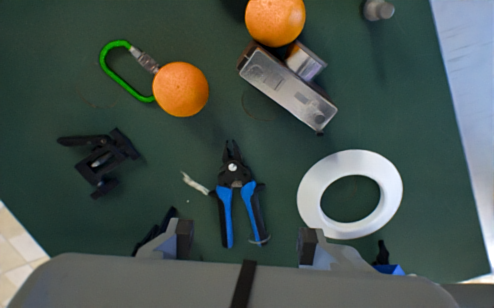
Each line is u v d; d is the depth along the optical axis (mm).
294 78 435
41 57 513
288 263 667
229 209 597
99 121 553
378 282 171
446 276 678
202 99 475
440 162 578
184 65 467
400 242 645
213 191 588
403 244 647
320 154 574
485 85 680
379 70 517
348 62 513
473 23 633
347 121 550
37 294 147
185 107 466
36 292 147
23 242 1656
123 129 558
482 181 766
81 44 505
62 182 599
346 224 622
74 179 596
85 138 547
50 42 504
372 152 571
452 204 611
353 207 615
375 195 605
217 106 542
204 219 628
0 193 609
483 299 230
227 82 526
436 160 576
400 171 585
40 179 597
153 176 593
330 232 625
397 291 167
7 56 513
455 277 679
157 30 497
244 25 493
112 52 509
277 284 165
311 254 213
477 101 693
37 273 157
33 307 141
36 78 526
